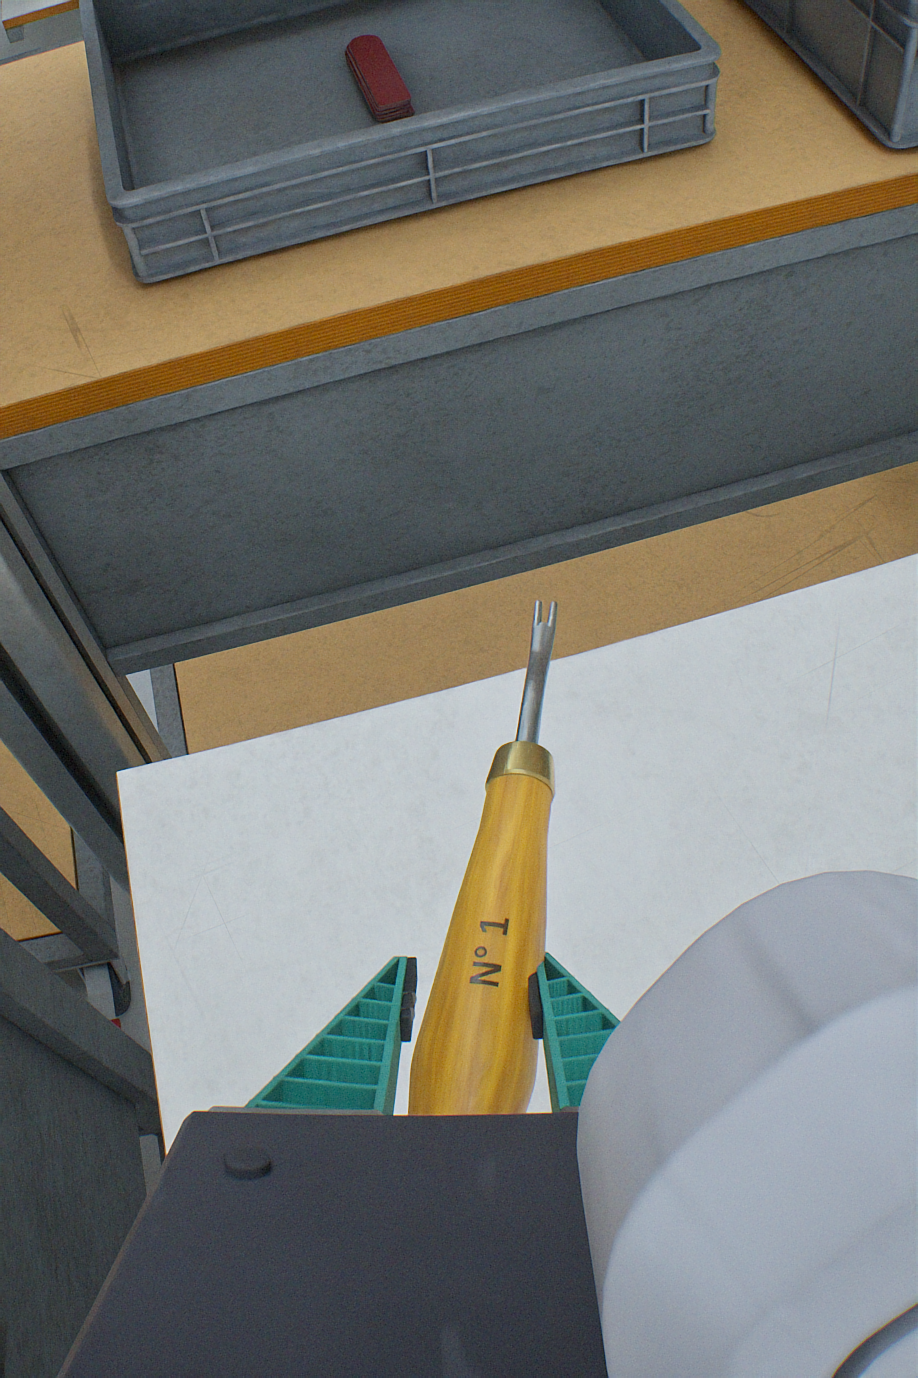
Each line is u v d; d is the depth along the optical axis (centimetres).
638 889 47.1
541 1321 10.3
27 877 97.6
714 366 82.8
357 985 47.2
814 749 49.0
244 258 77.3
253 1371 9.9
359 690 126.0
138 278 76.5
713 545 127.4
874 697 49.7
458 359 78.3
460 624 128.3
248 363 74.0
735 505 94.4
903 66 66.1
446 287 71.9
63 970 116.0
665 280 74.0
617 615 124.8
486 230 74.2
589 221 72.9
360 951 48.1
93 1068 78.4
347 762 53.7
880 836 45.9
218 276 76.7
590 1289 10.7
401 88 81.1
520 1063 21.4
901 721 48.7
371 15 91.4
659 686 52.6
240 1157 13.9
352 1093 18.1
